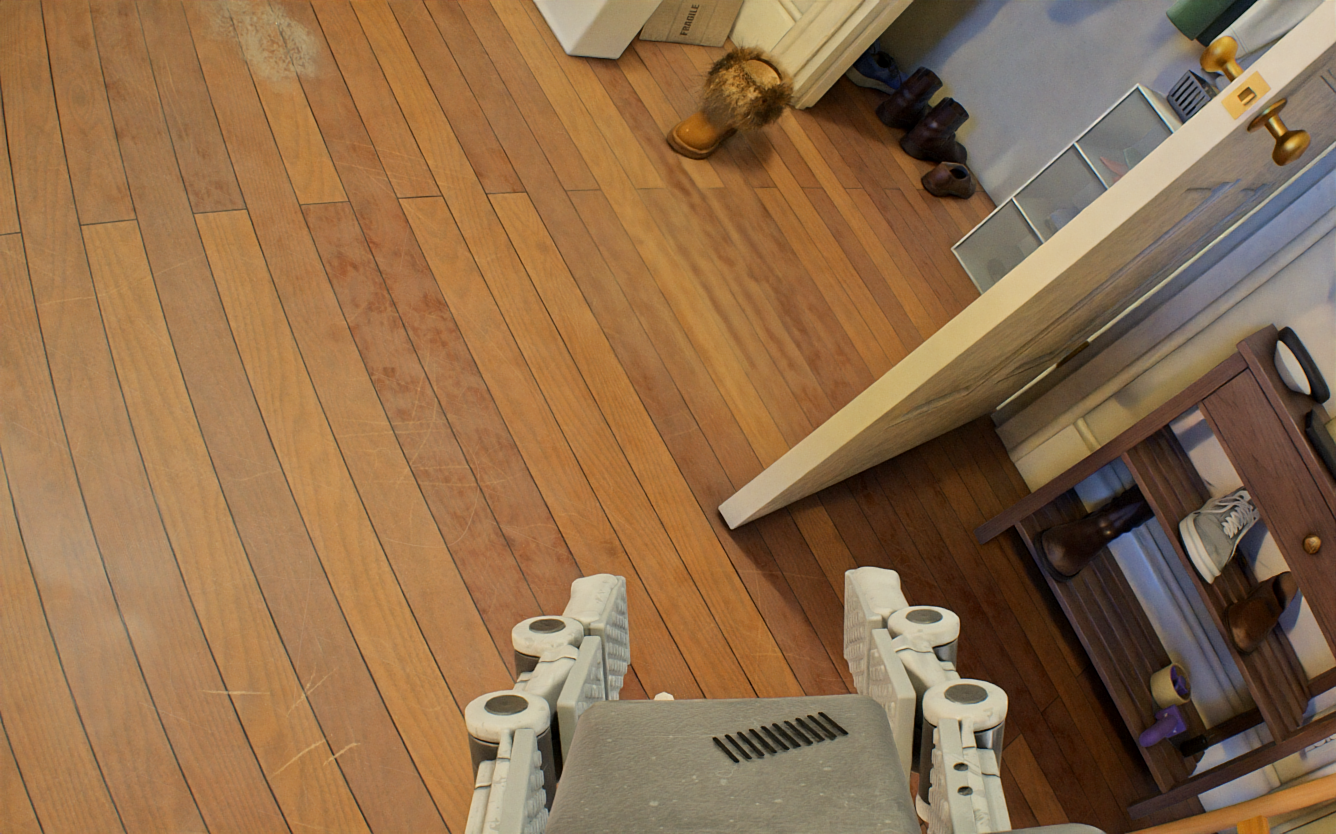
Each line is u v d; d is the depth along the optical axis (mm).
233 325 1217
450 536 1248
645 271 1753
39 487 951
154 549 1004
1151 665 1853
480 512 1294
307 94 1511
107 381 1067
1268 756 1513
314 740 1000
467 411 1370
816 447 1385
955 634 213
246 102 1425
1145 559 1943
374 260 1414
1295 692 1628
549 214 1690
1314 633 1704
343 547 1151
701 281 1829
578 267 1659
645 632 1340
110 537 977
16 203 1096
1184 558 1604
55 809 788
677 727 96
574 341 1561
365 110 1569
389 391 1311
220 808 896
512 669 1195
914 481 1876
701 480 1556
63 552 934
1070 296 1346
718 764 88
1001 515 1852
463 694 1138
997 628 1786
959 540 1861
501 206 1632
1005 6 2725
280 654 1032
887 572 249
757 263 1964
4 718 803
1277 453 1459
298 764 974
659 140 2008
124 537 988
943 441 2009
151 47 1365
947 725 169
